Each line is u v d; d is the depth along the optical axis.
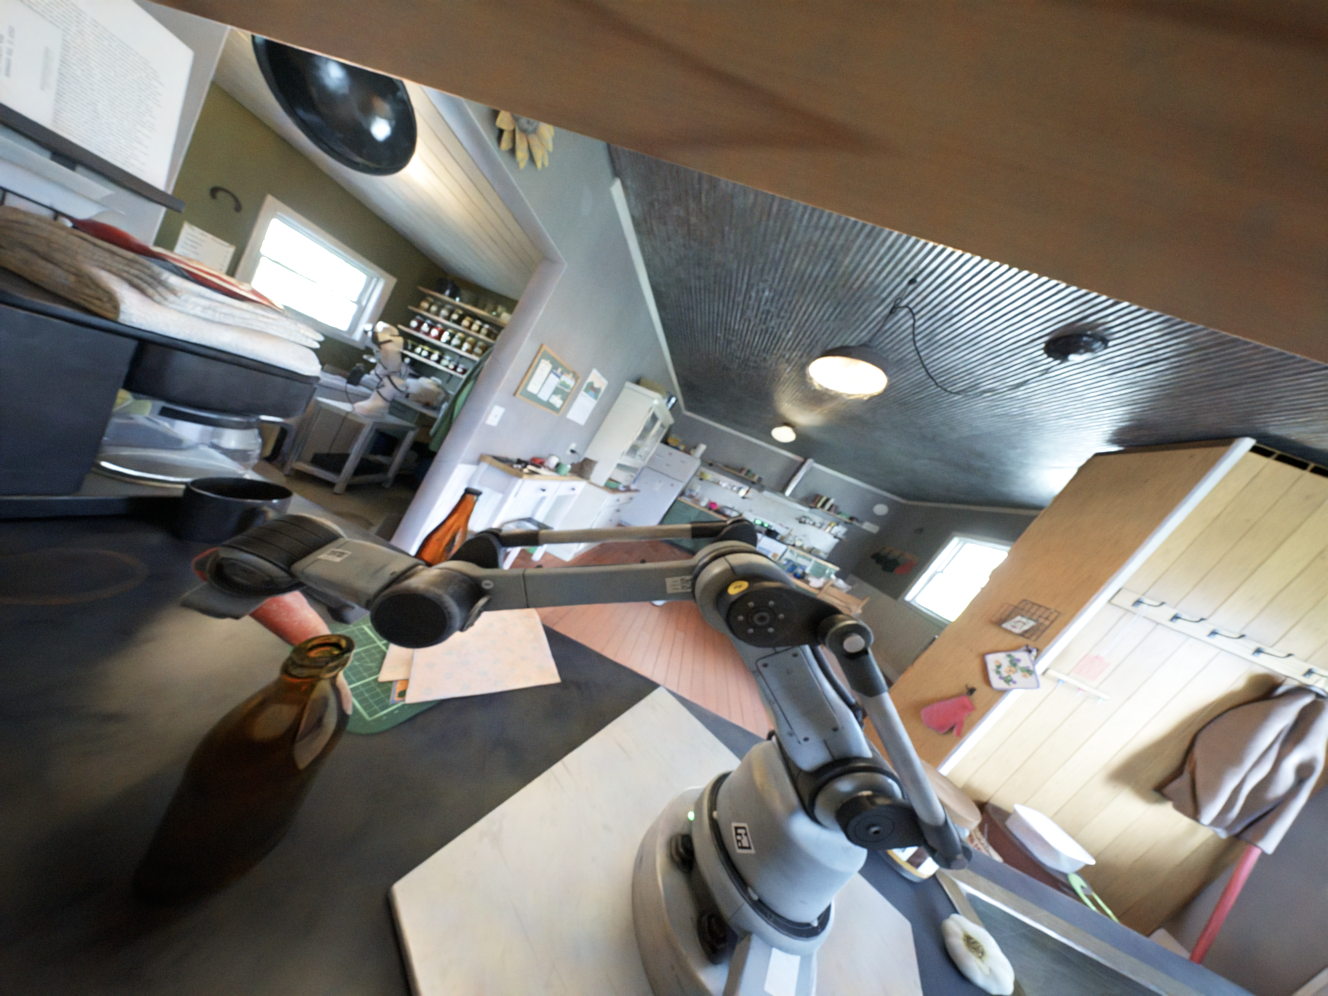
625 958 0.220
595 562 3.016
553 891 0.236
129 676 0.260
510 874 0.235
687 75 0.125
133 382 0.355
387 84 0.683
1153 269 0.122
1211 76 0.080
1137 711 1.350
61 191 0.398
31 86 0.399
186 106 0.507
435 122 1.263
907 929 0.313
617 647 1.879
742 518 0.247
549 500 2.677
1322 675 1.213
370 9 0.152
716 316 2.056
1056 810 1.418
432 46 0.156
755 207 1.186
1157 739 1.344
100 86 0.439
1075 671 1.332
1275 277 0.110
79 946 0.157
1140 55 0.081
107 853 0.183
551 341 1.559
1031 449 2.004
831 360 1.316
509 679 0.406
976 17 0.086
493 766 0.307
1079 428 1.626
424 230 2.332
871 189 0.136
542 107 0.163
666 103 0.137
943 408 1.975
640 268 1.827
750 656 0.202
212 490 0.442
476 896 0.218
